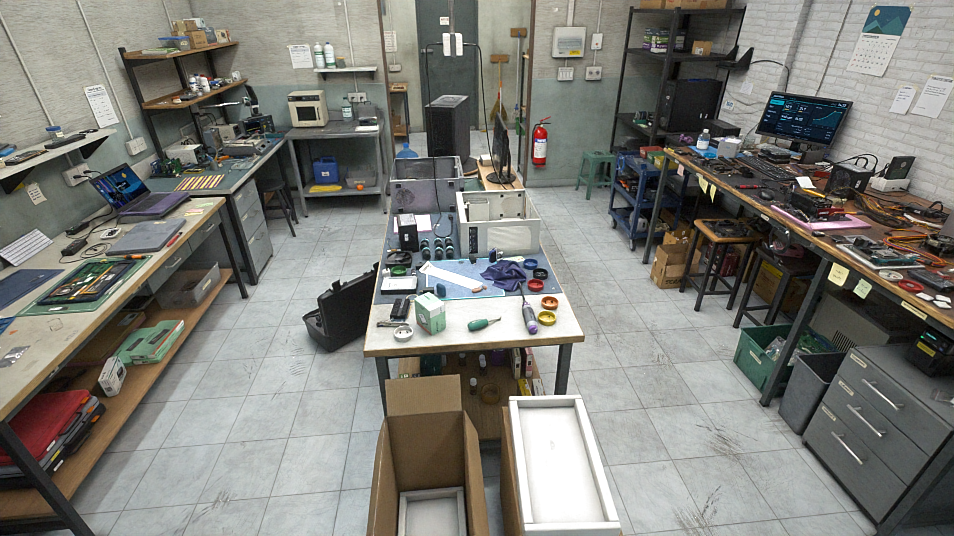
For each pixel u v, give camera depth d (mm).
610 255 3684
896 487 1645
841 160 2740
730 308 3007
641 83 4606
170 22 3583
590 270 3481
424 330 1645
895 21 2377
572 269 3497
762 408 2285
